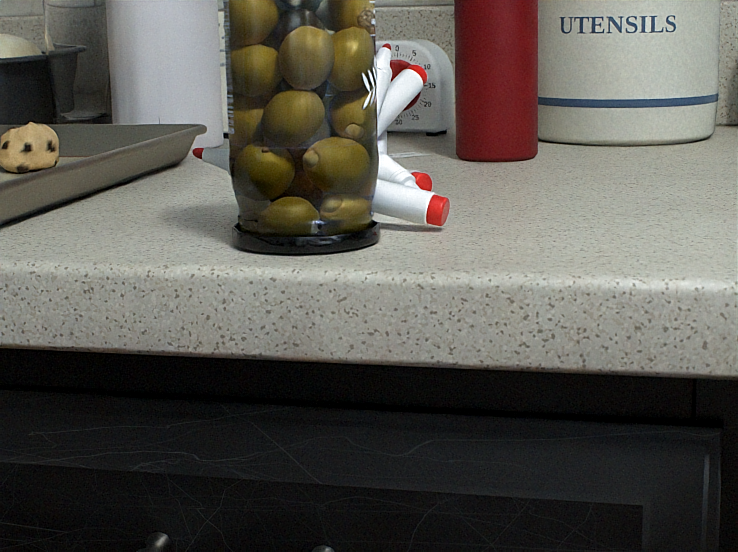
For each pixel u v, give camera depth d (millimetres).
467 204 683
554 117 949
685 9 913
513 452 539
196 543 577
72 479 585
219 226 633
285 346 533
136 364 588
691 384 530
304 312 528
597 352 503
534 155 867
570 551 536
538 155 889
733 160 840
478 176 790
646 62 913
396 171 658
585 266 519
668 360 497
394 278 517
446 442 546
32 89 1058
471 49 845
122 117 964
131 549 585
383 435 552
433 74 1014
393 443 551
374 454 552
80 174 716
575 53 926
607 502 528
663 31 910
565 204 676
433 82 1015
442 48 1107
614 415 541
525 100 850
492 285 508
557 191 722
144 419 578
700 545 530
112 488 581
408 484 548
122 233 620
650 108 920
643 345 498
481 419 544
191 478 570
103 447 581
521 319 507
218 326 538
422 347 519
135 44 944
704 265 516
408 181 657
